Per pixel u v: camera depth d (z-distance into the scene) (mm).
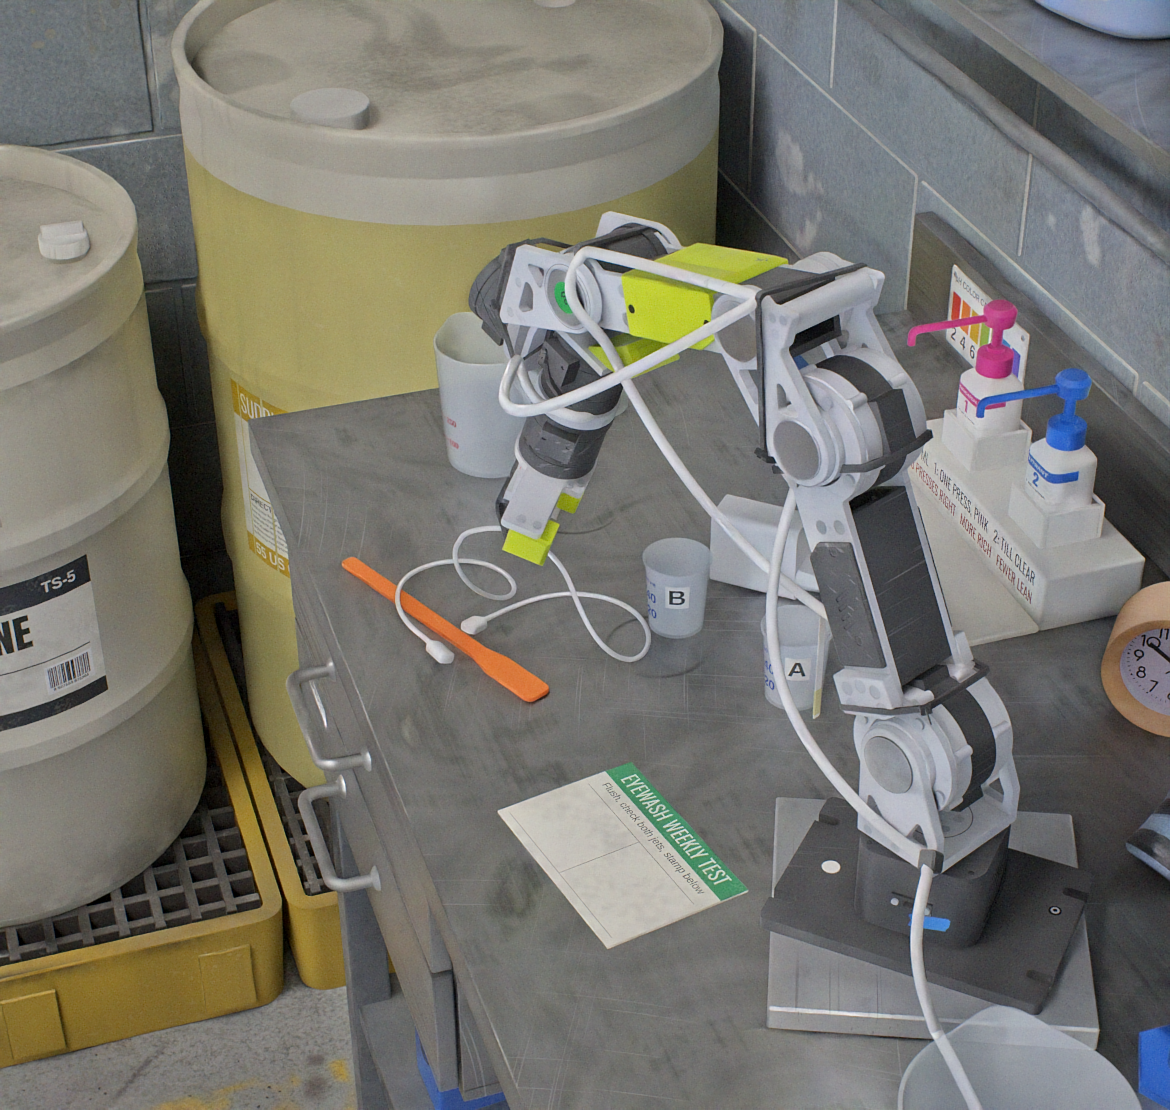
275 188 2166
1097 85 1232
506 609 1662
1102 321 1778
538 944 1370
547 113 2214
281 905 2495
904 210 2100
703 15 2370
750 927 1382
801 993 1308
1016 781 1319
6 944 2467
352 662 1616
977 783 1287
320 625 1705
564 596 1686
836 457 1225
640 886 1411
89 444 2215
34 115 2591
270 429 1898
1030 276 1890
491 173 2113
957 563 1711
